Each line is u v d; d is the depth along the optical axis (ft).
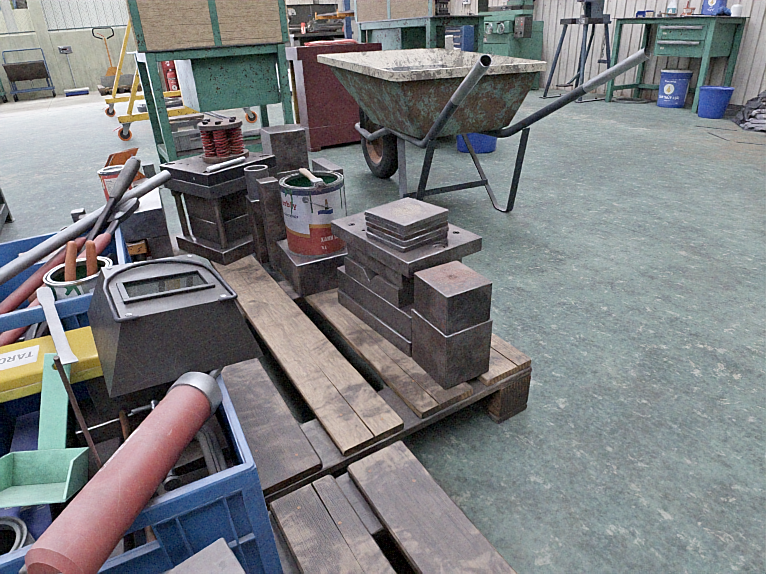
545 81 21.480
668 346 4.028
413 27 11.196
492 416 3.339
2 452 2.180
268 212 4.387
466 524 2.173
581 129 12.654
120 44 32.527
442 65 8.074
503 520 2.661
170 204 8.150
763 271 5.159
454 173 9.143
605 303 4.699
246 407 2.933
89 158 11.989
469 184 7.099
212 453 2.023
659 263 5.432
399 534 2.143
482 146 10.455
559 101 5.571
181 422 1.699
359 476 2.441
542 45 21.054
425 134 5.934
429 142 5.640
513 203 6.972
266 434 2.726
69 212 8.034
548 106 5.715
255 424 2.800
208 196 4.478
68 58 30.584
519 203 7.458
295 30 26.209
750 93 14.747
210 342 2.085
